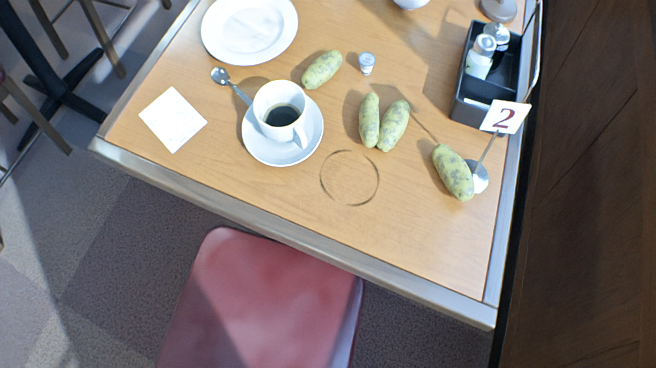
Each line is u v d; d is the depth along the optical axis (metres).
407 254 0.590
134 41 1.818
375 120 0.638
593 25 1.156
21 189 1.470
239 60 0.726
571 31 1.369
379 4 0.828
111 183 1.488
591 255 0.809
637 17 0.856
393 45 0.776
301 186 0.637
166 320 1.273
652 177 0.654
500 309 1.282
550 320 0.910
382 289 1.330
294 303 0.846
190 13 0.811
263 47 0.756
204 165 0.651
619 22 0.963
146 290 1.314
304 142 0.605
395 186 0.640
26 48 1.368
